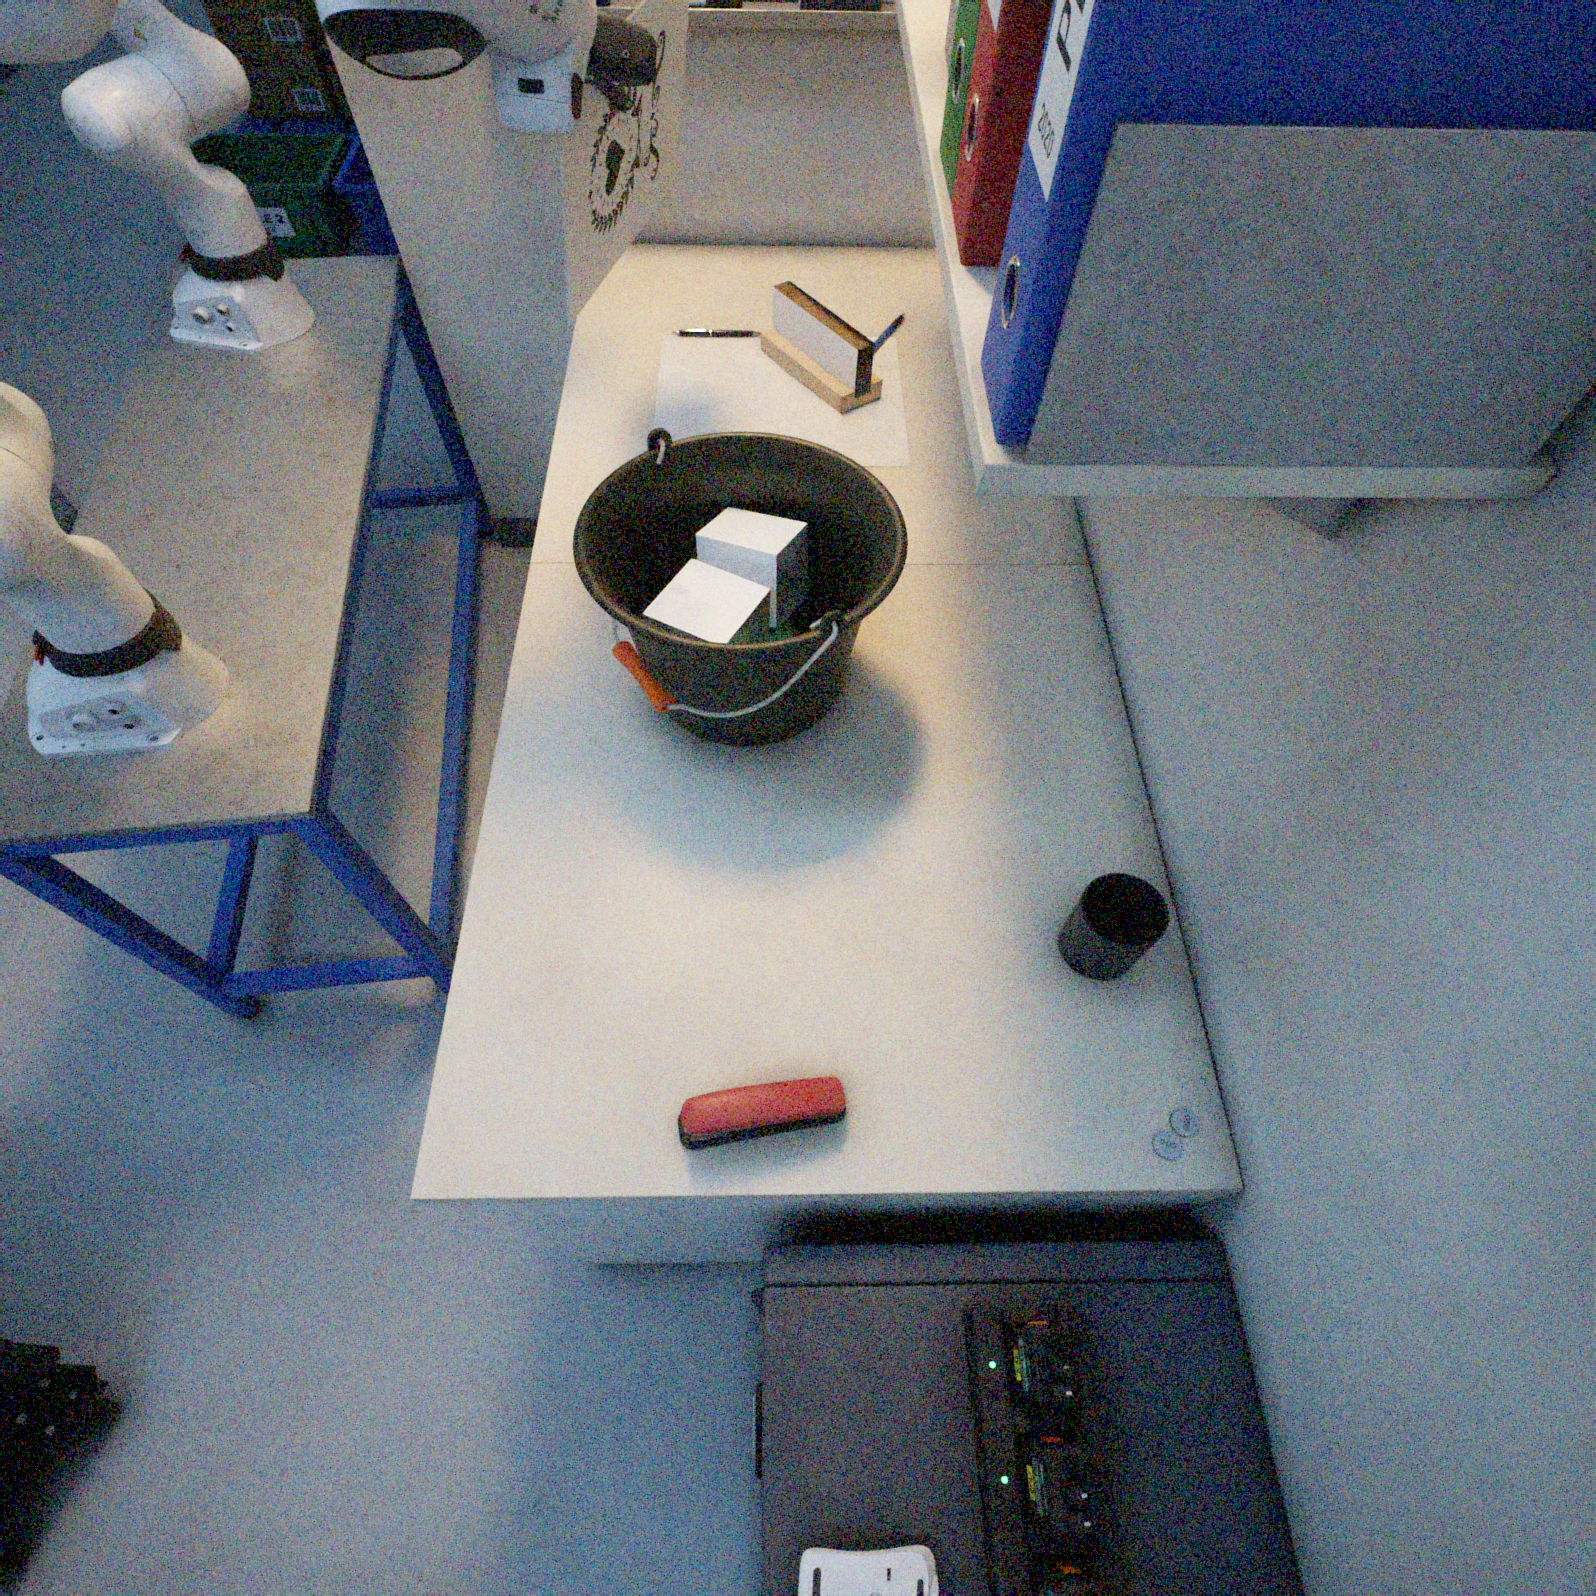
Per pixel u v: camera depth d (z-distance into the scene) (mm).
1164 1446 800
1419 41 352
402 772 1920
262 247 1477
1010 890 996
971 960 953
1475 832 567
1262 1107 817
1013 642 1177
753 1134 853
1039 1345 732
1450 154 367
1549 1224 514
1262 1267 818
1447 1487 593
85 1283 1428
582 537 928
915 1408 811
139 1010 1651
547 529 1267
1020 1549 723
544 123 791
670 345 1487
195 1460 1317
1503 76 364
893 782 1064
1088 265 403
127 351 2639
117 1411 1345
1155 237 394
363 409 1488
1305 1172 751
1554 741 509
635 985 933
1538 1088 521
